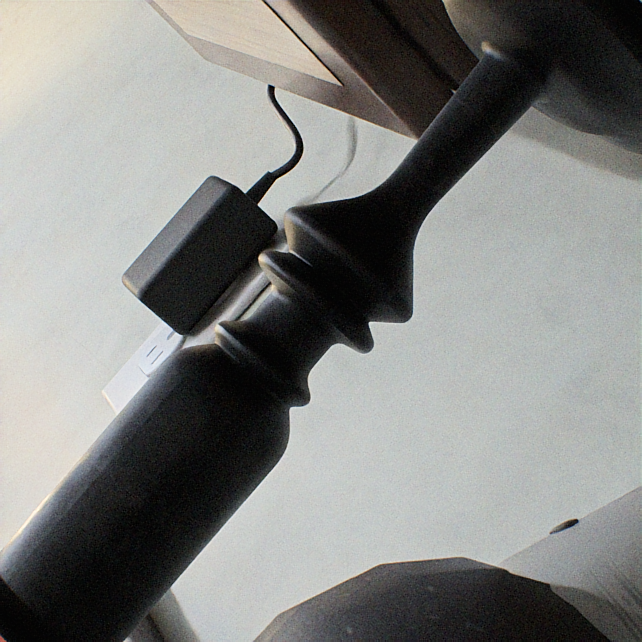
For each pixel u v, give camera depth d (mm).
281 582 471
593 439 399
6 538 686
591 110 319
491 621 78
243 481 314
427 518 434
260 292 652
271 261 317
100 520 307
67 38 1597
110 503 307
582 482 389
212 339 649
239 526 519
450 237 549
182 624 501
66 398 758
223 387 310
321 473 501
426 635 77
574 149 522
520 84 323
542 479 404
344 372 539
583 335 437
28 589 306
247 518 519
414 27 403
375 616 80
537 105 342
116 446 312
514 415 436
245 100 885
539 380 439
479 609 79
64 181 1110
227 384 310
